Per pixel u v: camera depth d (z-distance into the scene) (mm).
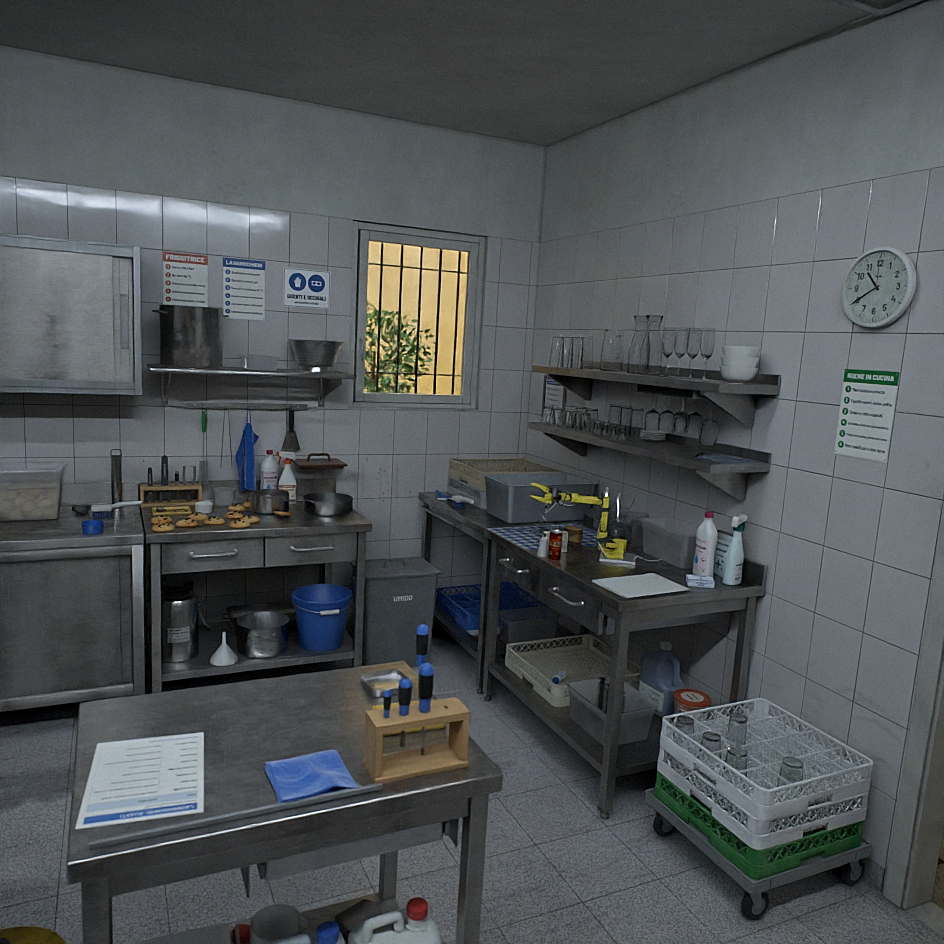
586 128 4068
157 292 3747
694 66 3115
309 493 4210
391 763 1578
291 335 4051
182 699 1824
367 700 1873
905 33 2458
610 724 2841
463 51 3096
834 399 2723
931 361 2399
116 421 3768
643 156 3670
